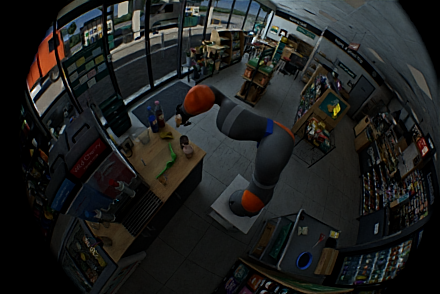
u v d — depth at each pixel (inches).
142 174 35.20
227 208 40.52
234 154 89.33
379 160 85.21
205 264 46.83
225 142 93.22
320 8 66.94
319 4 57.85
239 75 155.25
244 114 19.50
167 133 43.80
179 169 39.71
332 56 149.86
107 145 13.04
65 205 5.76
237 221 38.56
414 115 51.06
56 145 8.53
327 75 122.31
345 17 48.22
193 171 46.53
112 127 64.03
